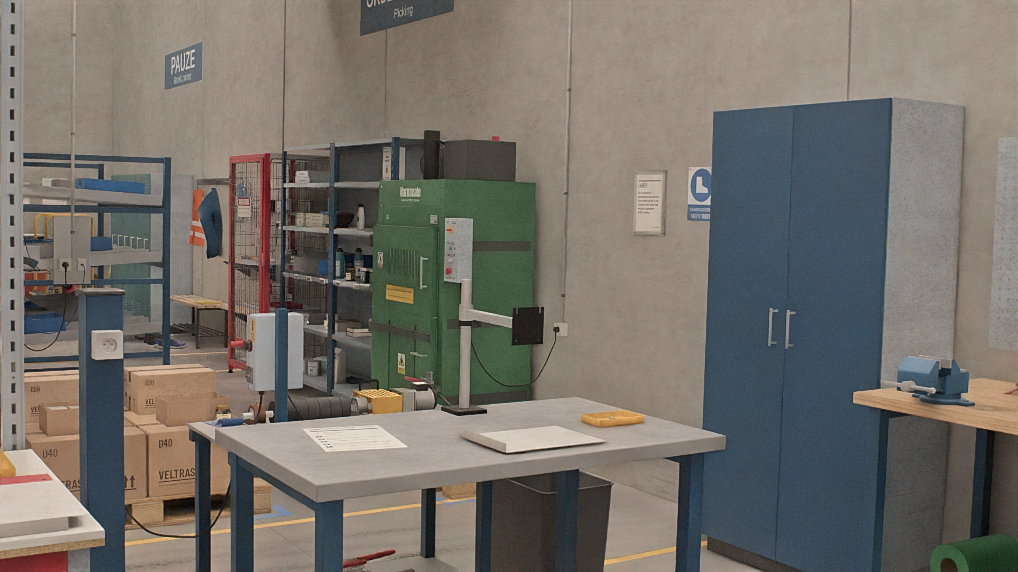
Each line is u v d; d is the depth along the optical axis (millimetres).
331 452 2758
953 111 4311
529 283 6791
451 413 3312
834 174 4331
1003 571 3876
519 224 6723
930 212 4275
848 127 4268
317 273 8785
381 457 2718
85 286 14622
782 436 4582
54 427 4987
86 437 2997
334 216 8236
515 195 6694
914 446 4320
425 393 3746
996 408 3608
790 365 4540
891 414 3898
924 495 4377
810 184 4434
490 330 6664
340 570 2529
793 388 4528
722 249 4862
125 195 7133
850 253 4272
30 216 15353
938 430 4396
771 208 4614
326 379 8782
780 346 4585
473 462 2690
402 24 8333
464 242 6353
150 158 7103
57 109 15446
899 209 4174
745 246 4744
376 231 7101
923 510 4381
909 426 4295
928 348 4324
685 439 3019
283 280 9109
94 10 15617
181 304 12710
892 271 4176
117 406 3032
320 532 2512
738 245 4779
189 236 12380
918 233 4244
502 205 6649
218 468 5311
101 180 7492
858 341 4246
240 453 2848
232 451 2900
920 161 4222
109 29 15748
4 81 2607
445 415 3287
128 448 5074
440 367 6516
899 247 4188
